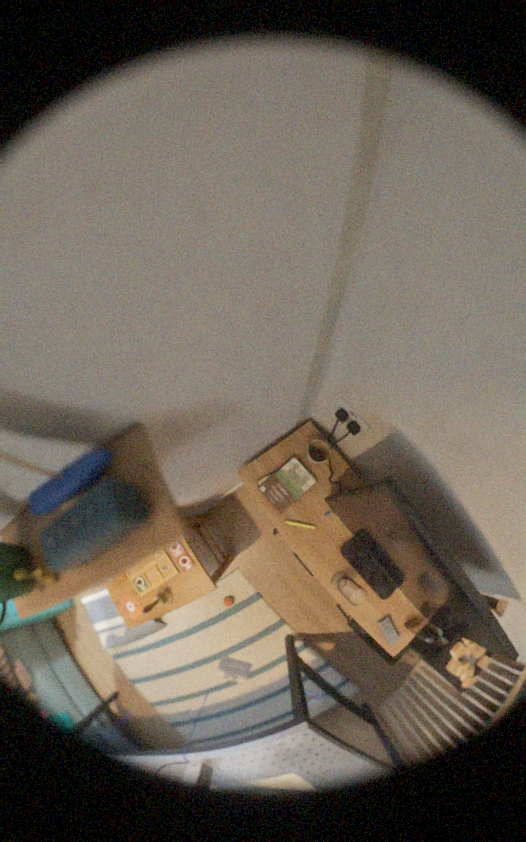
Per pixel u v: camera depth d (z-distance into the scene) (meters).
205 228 0.141
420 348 0.324
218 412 0.421
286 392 0.567
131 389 0.232
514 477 0.216
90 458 0.195
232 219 0.147
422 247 0.204
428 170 0.103
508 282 0.123
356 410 0.622
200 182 0.099
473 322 0.205
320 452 0.798
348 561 0.580
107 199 0.068
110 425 0.244
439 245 0.179
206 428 0.438
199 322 0.230
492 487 0.273
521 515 0.203
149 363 0.225
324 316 0.391
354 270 0.321
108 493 0.158
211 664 0.587
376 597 0.505
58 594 0.120
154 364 0.231
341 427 0.760
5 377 0.089
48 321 0.102
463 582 0.183
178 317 0.206
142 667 0.482
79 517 0.138
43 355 0.115
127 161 0.052
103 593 0.735
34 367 0.113
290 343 0.395
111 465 0.237
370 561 0.573
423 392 0.369
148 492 0.223
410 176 0.129
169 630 0.688
